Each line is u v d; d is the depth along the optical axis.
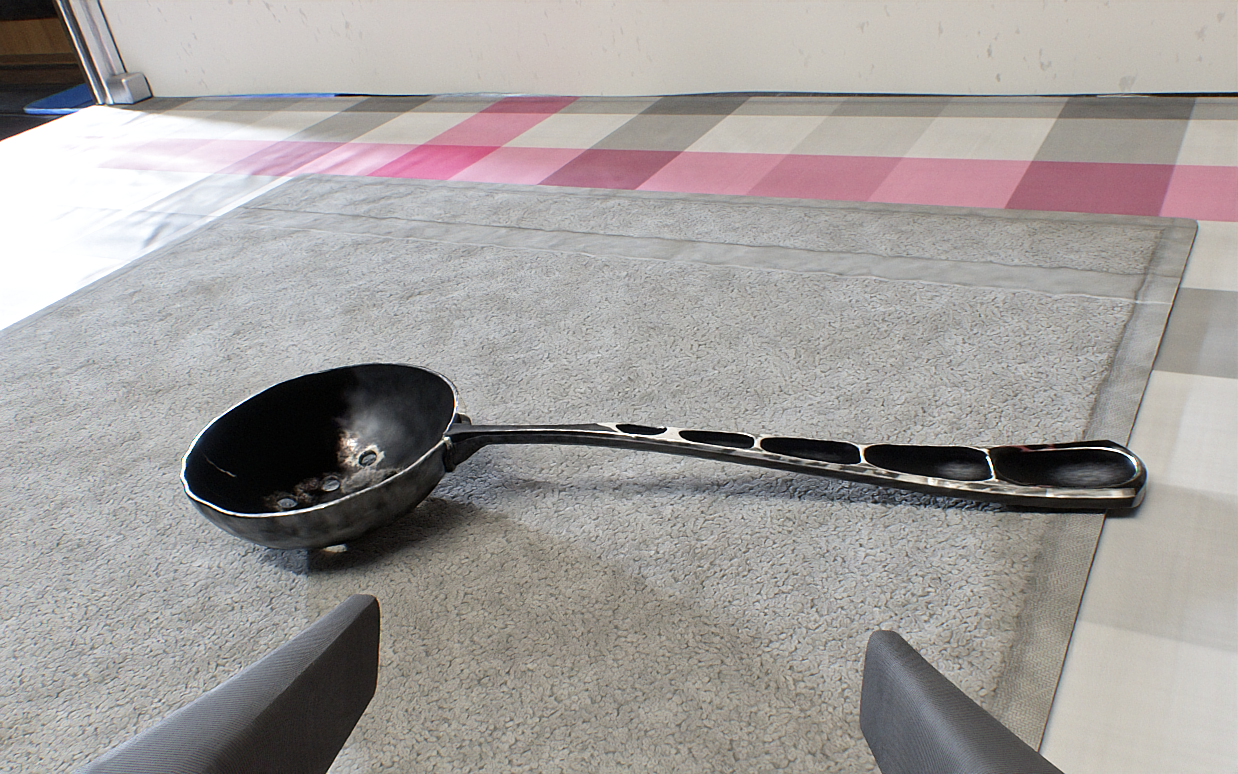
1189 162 0.401
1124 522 0.239
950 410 0.282
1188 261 0.336
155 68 0.749
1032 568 0.227
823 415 0.289
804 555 0.242
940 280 0.345
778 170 0.457
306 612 0.250
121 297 0.437
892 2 0.502
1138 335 0.300
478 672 0.225
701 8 0.548
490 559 0.257
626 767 0.199
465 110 0.612
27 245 0.520
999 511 0.245
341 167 0.553
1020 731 0.193
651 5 0.555
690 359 0.325
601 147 0.518
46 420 0.354
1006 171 0.419
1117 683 0.201
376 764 0.208
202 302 0.420
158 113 0.718
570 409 0.311
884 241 0.376
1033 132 0.451
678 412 0.301
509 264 0.408
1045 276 0.337
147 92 0.759
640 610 0.234
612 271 0.388
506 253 0.417
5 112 1.250
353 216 0.480
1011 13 0.478
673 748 0.201
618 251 0.403
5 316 0.444
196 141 0.641
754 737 0.200
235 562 0.271
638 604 0.236
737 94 0.881
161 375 0.370
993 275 0.343
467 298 0.387
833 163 0.454
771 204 0.420
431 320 0.375
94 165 0.628
